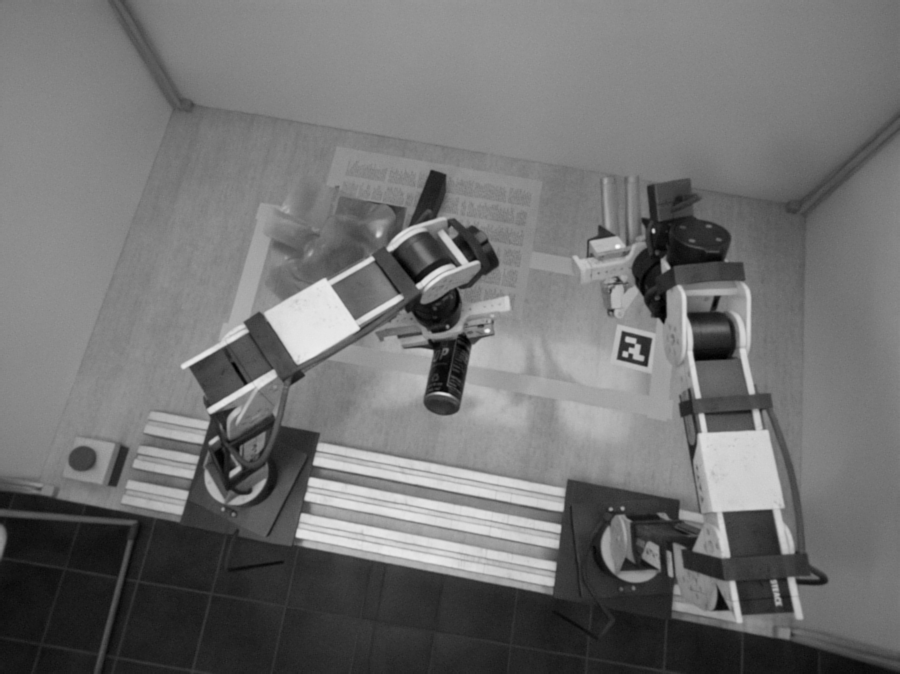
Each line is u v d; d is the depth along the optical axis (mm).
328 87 1189
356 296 685
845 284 1086
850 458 988
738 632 1712
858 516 945
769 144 1117
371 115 1246
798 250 1245
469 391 1153
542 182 1279
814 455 1087
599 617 1717
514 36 990
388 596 1725
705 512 615
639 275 763
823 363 1110
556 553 1074
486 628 1705
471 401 1148
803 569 577
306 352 656
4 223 914
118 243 1207
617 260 791
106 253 1174
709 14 888
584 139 1197
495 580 1061
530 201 1266
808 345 1169
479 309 854
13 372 987
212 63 1184
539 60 1028
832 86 969
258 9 1034
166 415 1092
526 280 1217
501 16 958
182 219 1244
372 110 1231
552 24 954
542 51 1009
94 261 1142
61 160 1009
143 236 1232
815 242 1210
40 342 1037
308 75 1167
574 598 1011
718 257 665
